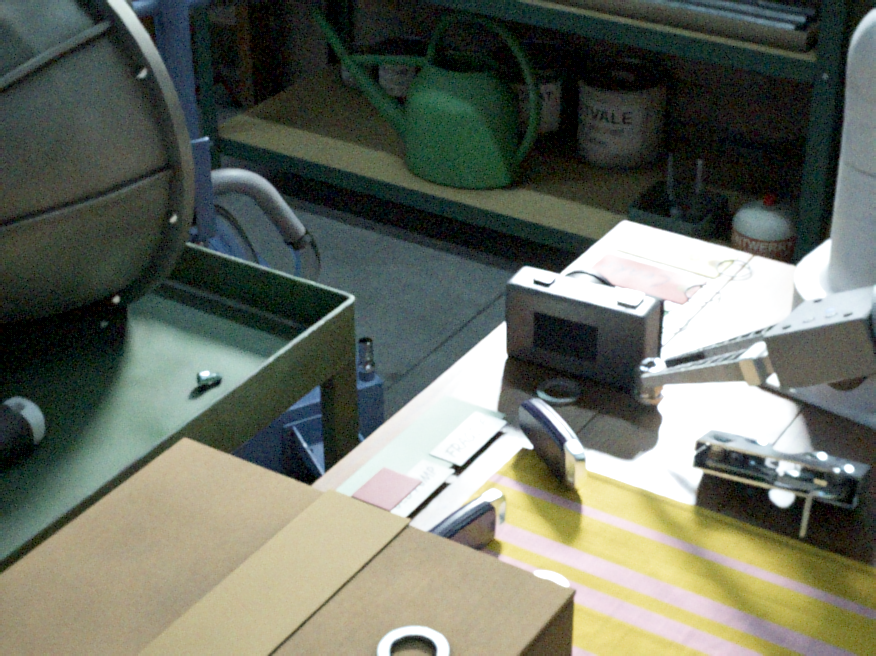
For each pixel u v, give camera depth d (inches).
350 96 130.14
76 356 47.96
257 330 49.08
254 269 49.34
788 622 39.05
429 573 31.88
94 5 44.82
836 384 41.61
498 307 111.51
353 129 124.82
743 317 51.11
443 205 115.15
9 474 43.07
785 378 41.58
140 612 31.02
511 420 46.47
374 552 32.37
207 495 34.09
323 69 134.90
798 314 42.39
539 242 112.02
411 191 116.16
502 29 111.29
